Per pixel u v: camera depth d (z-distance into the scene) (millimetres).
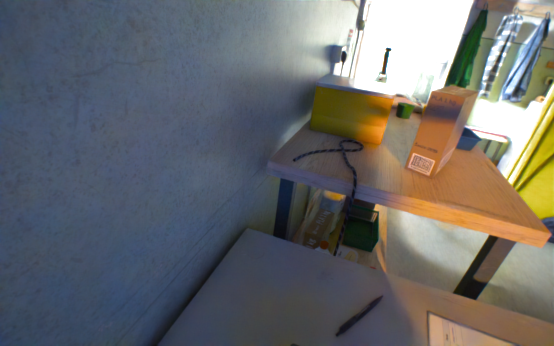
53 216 226
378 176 674
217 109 436
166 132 336
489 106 2971
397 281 564
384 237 1512
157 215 361
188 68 343
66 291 255
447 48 2655
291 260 586
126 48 252
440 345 446
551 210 1946
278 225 801
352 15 1568
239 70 470
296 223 1568
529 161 2017
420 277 1540
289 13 621
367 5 2758
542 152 1938
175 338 414
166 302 437
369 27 2812
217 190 510
